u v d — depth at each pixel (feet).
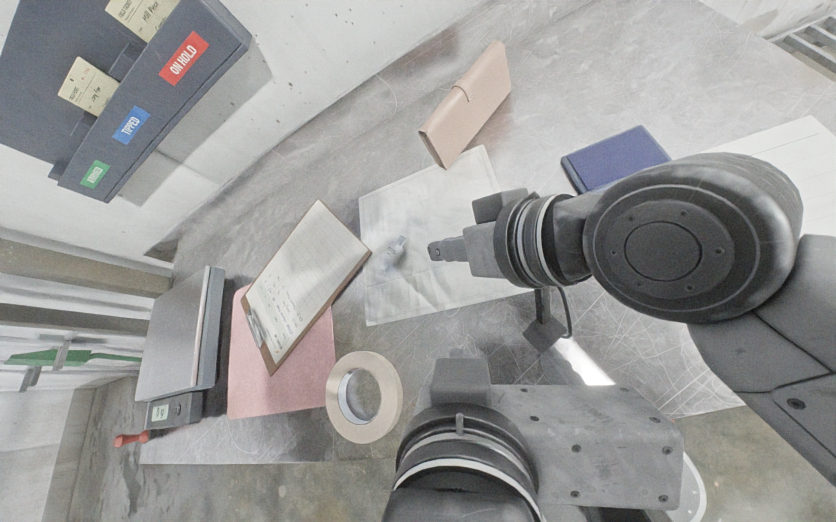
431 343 1.198
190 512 5.472
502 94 1.398
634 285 0.354
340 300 1.532
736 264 0.258
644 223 0.323
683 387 0.750
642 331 0.848
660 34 1.128
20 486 7.826
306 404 1.400
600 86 1.196
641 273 0.343
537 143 1.263
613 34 1.247
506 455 0.333
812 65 1.871
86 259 2.497
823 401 0.233
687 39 1.061
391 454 1.113
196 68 1.331
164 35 1.167
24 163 1.685
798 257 0.256
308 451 1.309
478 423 0.371
